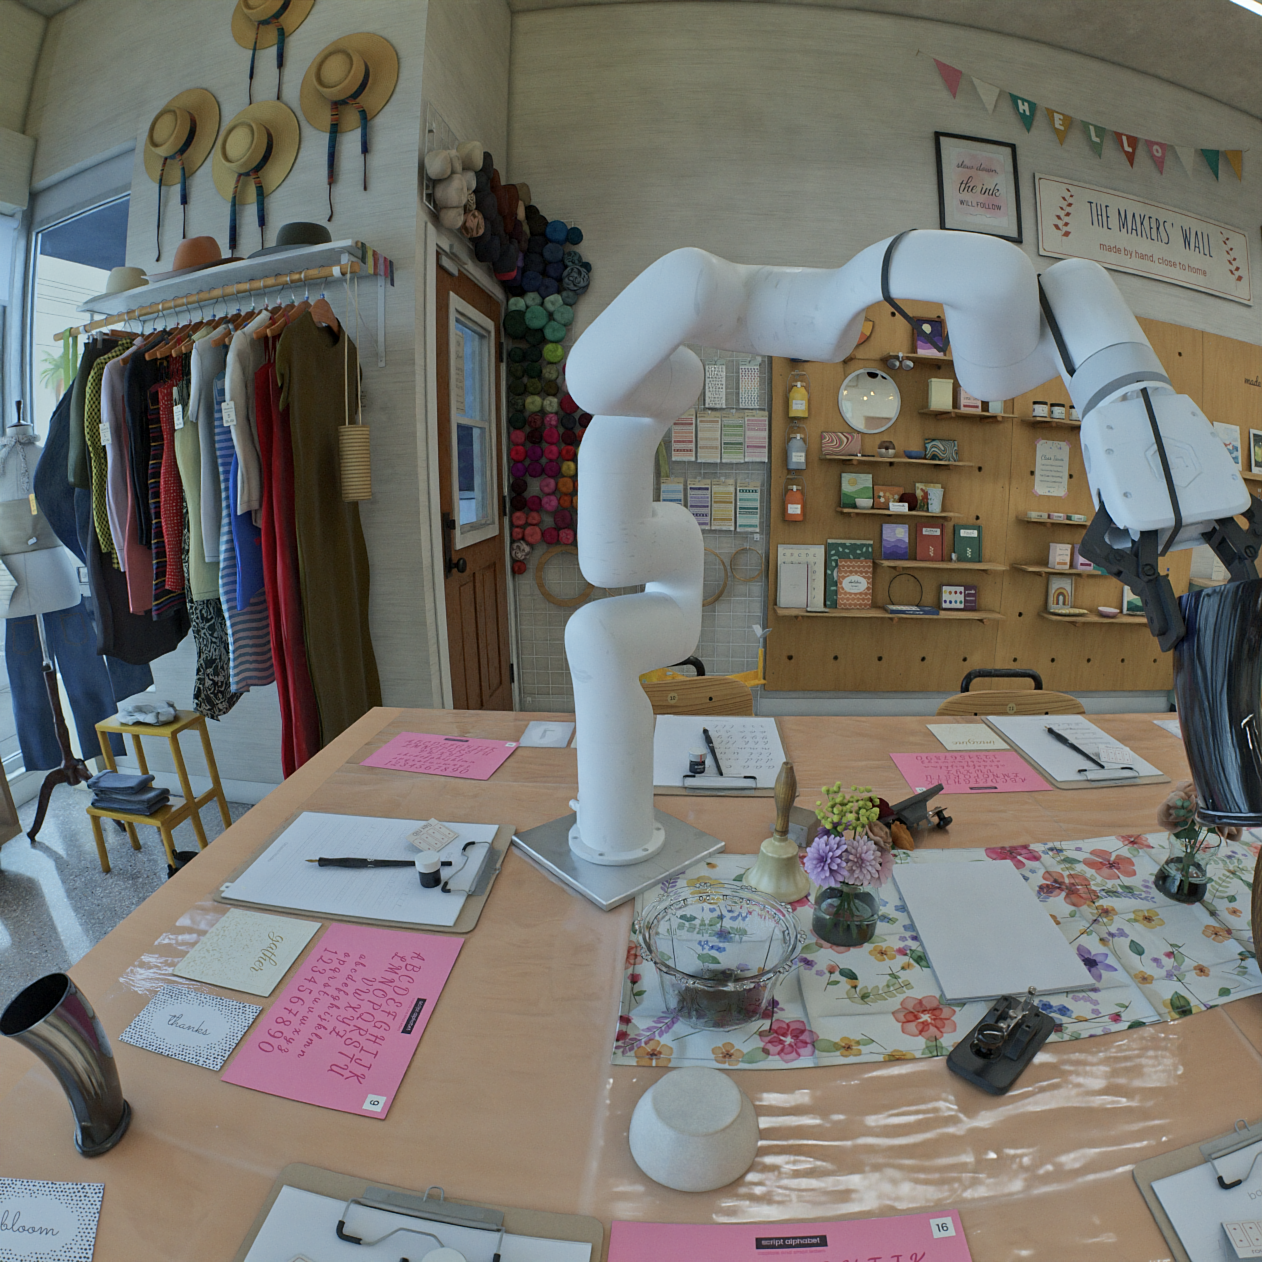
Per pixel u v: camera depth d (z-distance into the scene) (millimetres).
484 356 2881
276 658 1785
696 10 2643
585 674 784
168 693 2433
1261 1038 438
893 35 2596
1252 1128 346
